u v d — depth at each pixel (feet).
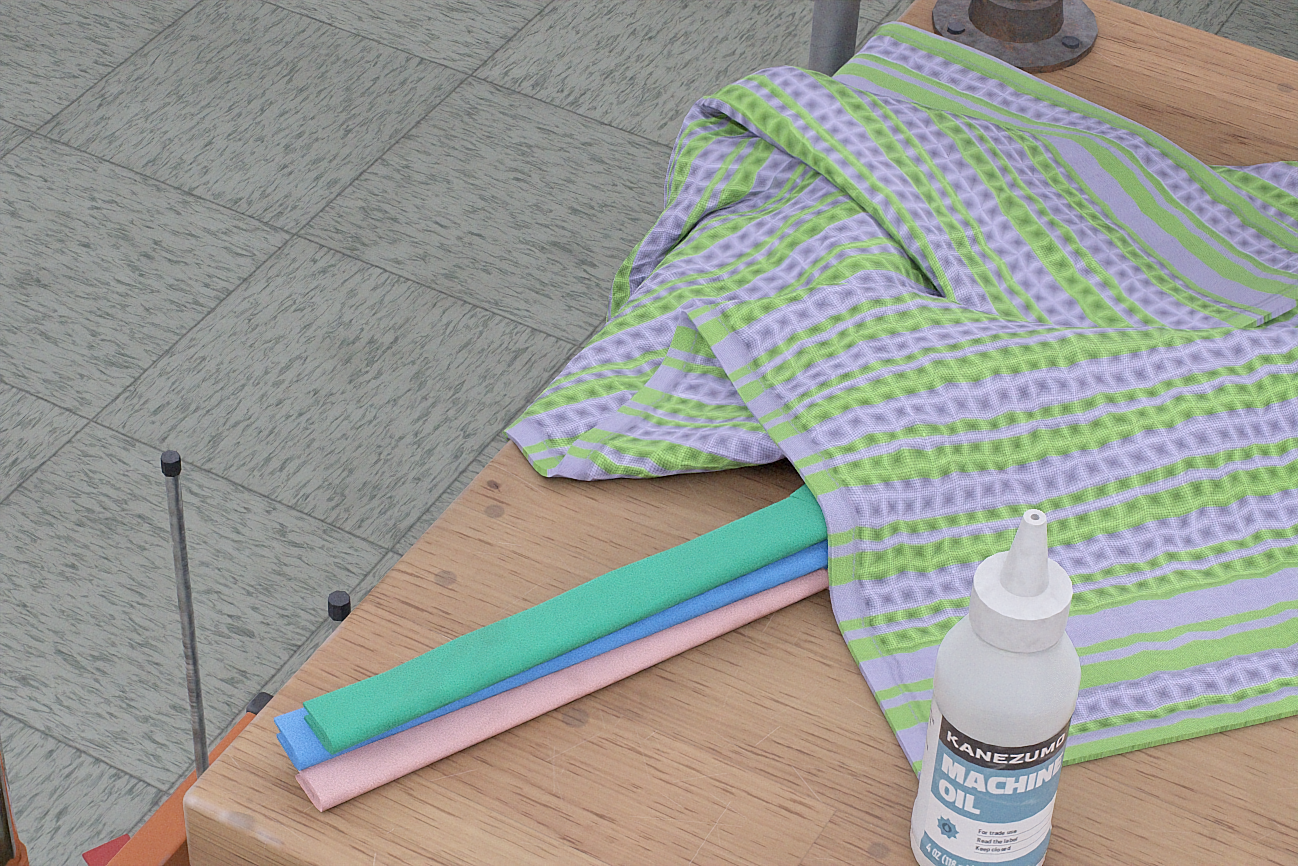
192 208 8.700
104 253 8.521
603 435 3.496
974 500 3.402
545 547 3.400
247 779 3.111
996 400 3.444
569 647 3.159
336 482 7.805
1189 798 3.137
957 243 3.720
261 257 8.532
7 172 8.805
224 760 3.131
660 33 9.498
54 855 6.793
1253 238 3.853
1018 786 2.903
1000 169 3.825
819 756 3.165
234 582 7.503
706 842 3.067
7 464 7.813
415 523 7.694
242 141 8.966
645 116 9.140
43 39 9.354
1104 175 3.911
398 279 8.475
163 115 9.057
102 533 7.623
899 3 9.685
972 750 2.877
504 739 3.168
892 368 3.449
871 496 3.325
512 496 3.464
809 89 3.842
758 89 3.858
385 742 3.117
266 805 3.085
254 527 7.661
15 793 6.933
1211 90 4.165
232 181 8.808
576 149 8.993
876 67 4.158
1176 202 3.903
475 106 9.149
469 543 3.400
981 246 3.740
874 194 3.710
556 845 3.057
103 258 8.503
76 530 7.629
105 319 8.291
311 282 8.451
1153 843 3.087
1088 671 3.263
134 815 6.895
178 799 6.254
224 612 7.419
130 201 8.716
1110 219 3.840
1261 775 3.166
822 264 3.666
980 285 3.693
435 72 9.284
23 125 8.992
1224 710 3.224
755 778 3.138
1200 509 3.436
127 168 8.841
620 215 8.745
